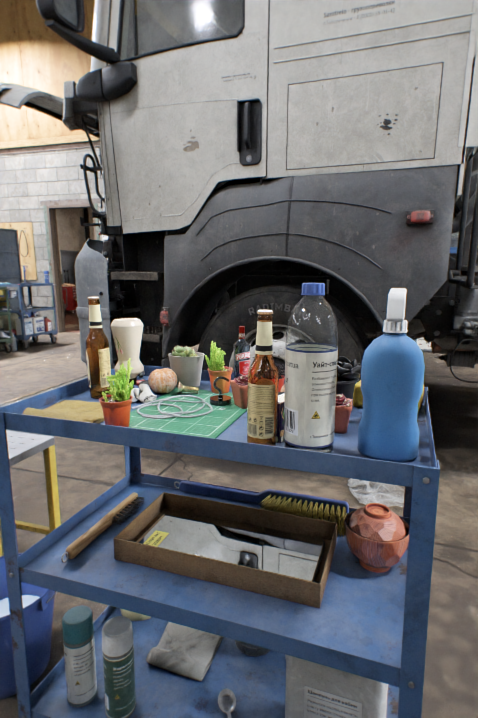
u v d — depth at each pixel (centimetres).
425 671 134.3
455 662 137.5
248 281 331.7
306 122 227.9
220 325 269.4
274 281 324.9
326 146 226.9
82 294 292.3
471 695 127.4
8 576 95.6
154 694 107.7
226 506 114.9
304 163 231.6
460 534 201.1
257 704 105.2
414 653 69.5
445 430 326.3
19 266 688.0
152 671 113.6
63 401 103.1
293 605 87.8
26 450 161.4
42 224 770.3
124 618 102.6
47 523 209.5
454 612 156.6
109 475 256.4
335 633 81.4
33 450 164.4
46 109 384.8
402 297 67.1
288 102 229.0
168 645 120.3
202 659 115.9
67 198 745.4
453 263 418.0
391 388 70.3
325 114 224.5
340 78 219.6
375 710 85.7
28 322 642.3
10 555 94.3
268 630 81.9
